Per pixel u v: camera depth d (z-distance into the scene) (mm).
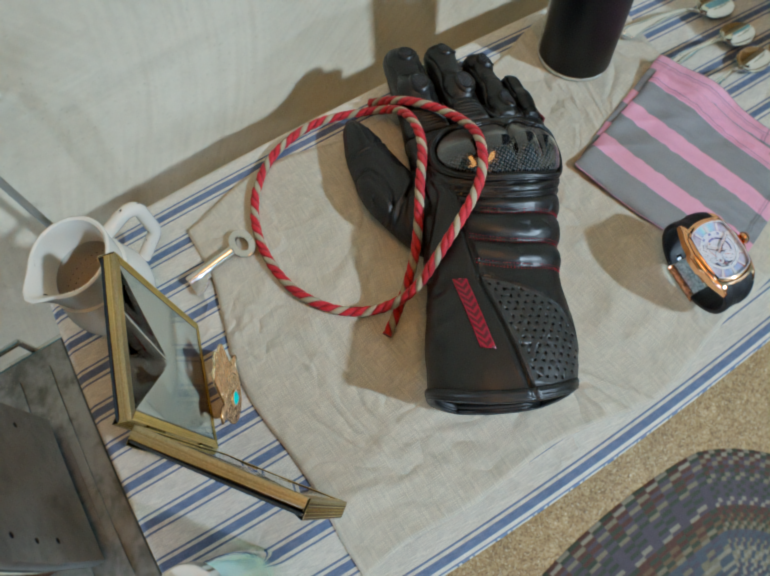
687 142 471
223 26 477
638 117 481
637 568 1117
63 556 329
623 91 498
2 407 357
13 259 559
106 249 356
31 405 428
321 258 447
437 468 386
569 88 500
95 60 434
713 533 1132
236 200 468
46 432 400
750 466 1178
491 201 397
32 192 505
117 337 291
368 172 440
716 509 1150
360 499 383
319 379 414
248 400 411
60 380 434
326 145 485
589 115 489
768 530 1126
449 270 389
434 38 641
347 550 371
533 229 392
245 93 558
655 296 428
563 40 468
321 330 425
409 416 402
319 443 397
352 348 421
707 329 416
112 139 511
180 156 580
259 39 511
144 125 519
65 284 403
